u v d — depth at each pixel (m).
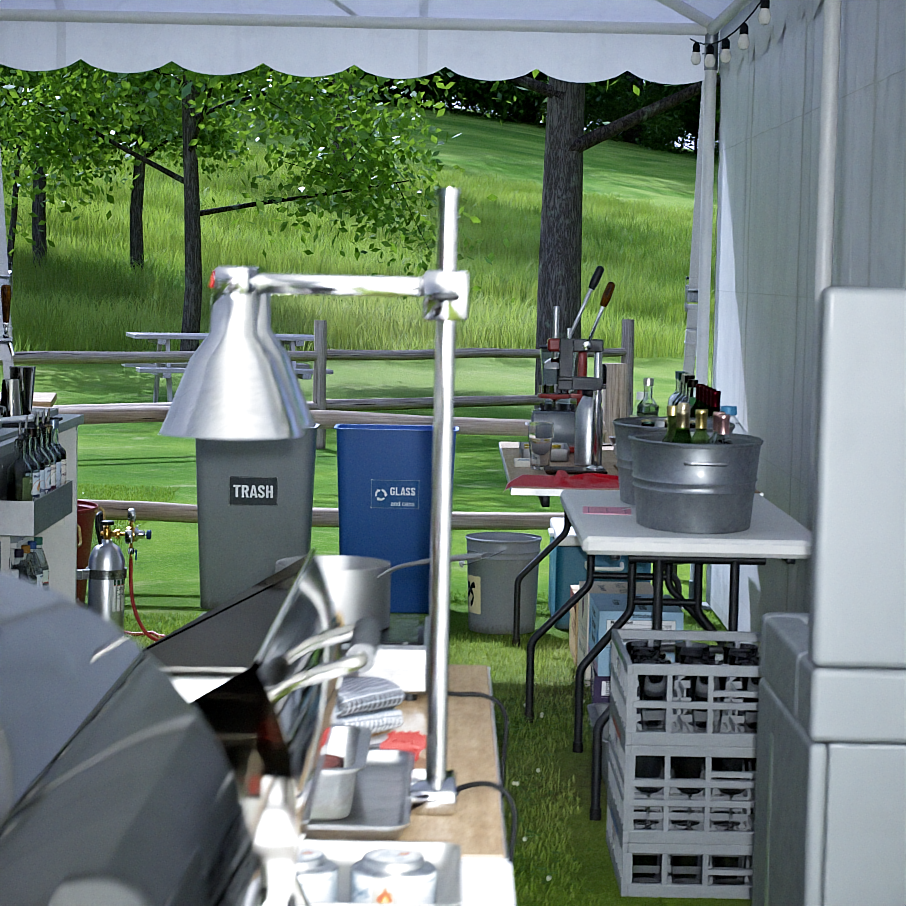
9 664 1.093
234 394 2.543
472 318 32.620
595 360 7.270
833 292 2.906
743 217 8.601
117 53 9.449
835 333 2.908
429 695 2.726
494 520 9.837
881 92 5.886
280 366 2.759
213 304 2.584
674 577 8.451
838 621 2.938
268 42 9.446
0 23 9.436
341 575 3.428
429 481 9.177
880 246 5.860
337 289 2.676
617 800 5.267
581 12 9.369
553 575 9.074
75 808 0.975
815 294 6.448
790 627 3.283
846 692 2.946
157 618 8.885
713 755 5.072
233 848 1.229
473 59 9.451
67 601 1.285
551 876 5.187
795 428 7.217
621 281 35.009
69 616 1.252
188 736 1.240
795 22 7.348
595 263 37.654
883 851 2.963
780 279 7.608
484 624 8.761
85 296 30.684
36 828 0.915
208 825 1.180
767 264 7.924
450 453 2.700
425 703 3.378
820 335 2.934
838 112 6.536
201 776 1.216
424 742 3.028
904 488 2.925
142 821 1.052
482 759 2.998
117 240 35.305
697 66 9.461
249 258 34.547
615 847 5.338
